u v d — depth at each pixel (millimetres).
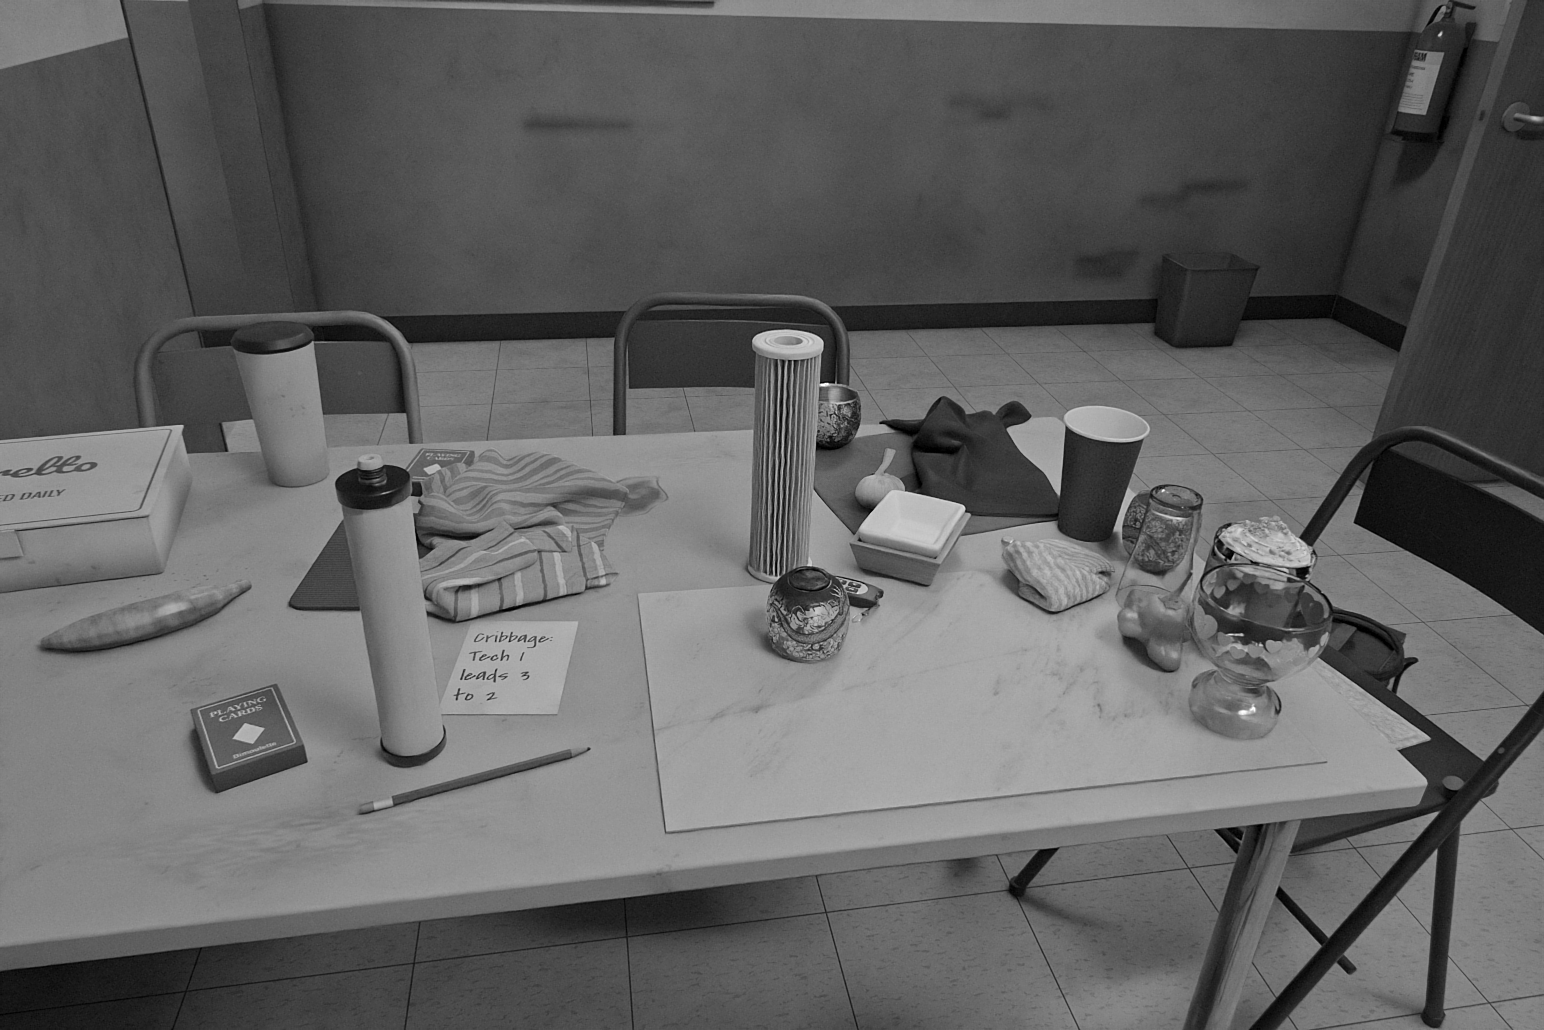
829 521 1226
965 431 1352
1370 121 4134
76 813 791
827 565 1139
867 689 948
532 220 3750
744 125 3727
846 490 1293
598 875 755
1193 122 4010
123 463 1141
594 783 836
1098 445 1135
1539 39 2513
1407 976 1599
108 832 775
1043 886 1728
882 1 3619
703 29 3561
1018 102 3859
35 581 1045
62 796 805
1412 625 2444
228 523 1176
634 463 1342
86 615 1013
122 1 2240
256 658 963
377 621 782
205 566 1096
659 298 1817
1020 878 1701
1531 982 1598
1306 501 2984
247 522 1179
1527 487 1284
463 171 3635
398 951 1578
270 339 1172
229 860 756
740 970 1569
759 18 3575
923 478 1280
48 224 1877
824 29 3627
